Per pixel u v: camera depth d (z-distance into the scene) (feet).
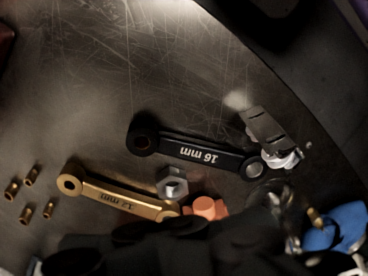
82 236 0.216
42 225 0.891
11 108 0.647
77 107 0.680
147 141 0.720
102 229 0.918
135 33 0.606
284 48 3.300
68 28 0.571
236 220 0.219
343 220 0.907
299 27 3.156
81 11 0.555
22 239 0.935
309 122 0.786
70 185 0.755
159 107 0.710
